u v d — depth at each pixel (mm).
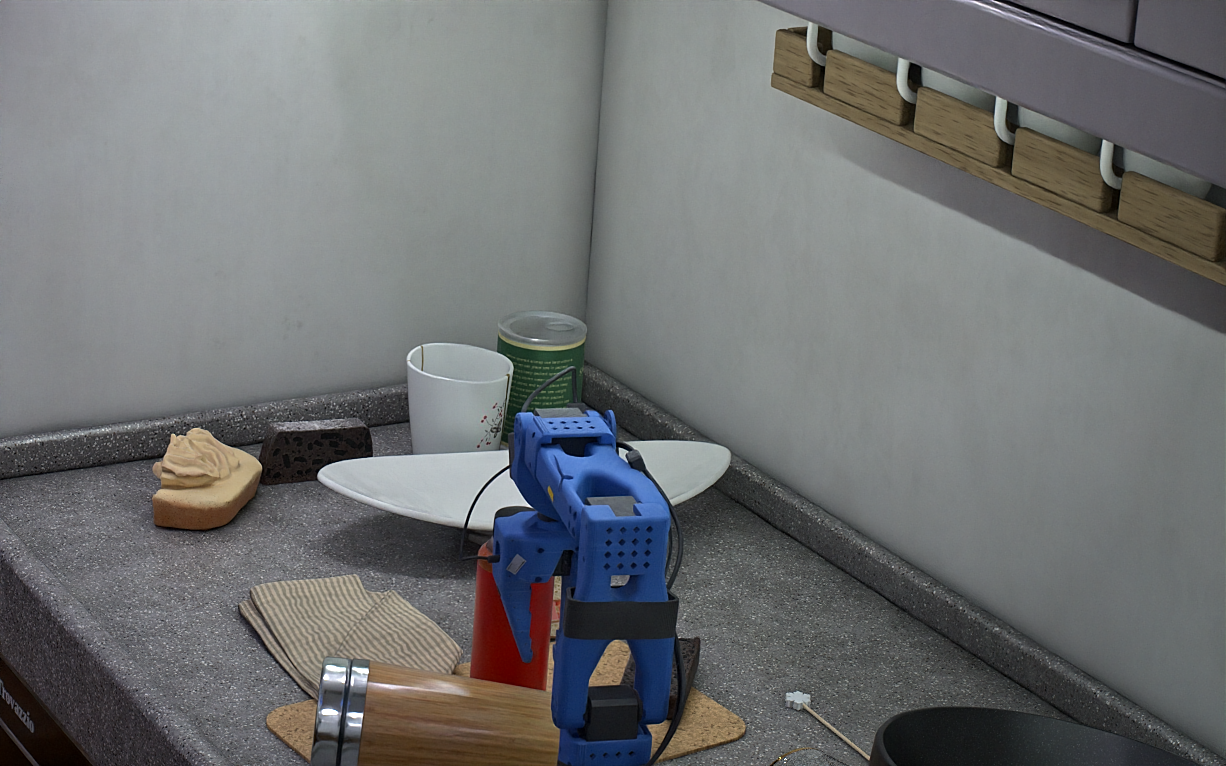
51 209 2381
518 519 1907
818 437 2345
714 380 2475
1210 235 1792
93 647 2063
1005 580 2141
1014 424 2121
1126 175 1860
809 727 2035
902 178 2222
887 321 2252
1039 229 2081
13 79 2337
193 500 2313
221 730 1993
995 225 2126
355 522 2356
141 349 2452
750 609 2226
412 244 2552
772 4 1773
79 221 2395
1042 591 2103
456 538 2335
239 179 2456
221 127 2436
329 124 2483
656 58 2520
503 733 1883
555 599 2147
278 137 2463
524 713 1891
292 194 2483
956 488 2188
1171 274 1959
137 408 2464
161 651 2108
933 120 2035
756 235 2404
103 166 2393
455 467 2384
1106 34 1509
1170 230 1825
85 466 2436
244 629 2152
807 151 2331
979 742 1795
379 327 2557
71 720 2106
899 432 2247
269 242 2484
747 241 2417
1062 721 1806
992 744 1798
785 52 2190
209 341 2481
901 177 2223
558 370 2490
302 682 2063
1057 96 1542
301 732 1990
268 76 2445
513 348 2493
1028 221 2092
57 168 2374
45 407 2423
